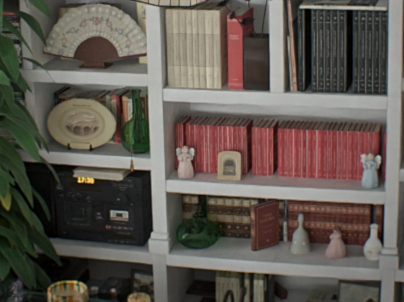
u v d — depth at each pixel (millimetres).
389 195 3649
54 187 4031
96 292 4115
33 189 3872
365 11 3586
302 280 4192
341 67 3647
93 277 4458
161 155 3862
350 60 3762
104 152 3971
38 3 3689
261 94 3716
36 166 4090
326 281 4164
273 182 3815
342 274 3730
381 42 3593
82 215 4048
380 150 3848
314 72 3677
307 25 3721
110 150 3996
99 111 3999
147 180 3997
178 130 3960
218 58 3768
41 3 3696
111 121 3980
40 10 3685
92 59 3971
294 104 3689
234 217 4040
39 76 3945
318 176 3837
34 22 3698
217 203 4048
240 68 3755
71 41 3993
